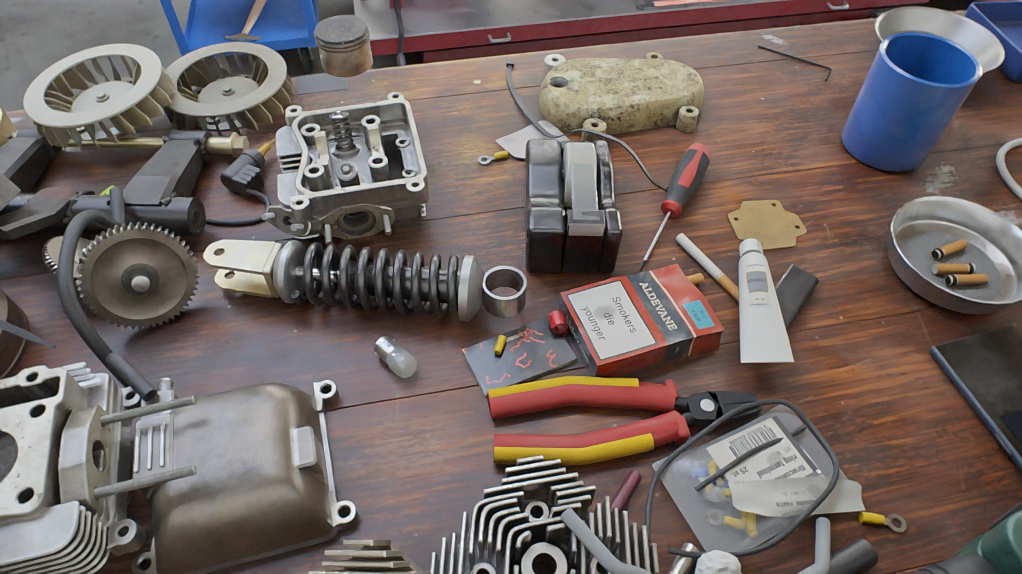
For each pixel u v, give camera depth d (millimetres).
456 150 628
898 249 516
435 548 401
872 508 417
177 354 486
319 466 400
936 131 575
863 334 500
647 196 591
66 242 449
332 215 534
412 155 576
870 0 2313
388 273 488
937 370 480
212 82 690
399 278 476
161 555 372
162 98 615
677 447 443
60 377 379
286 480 380
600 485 426
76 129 591
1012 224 533
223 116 649
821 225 570
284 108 668
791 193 595
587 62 674
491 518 377
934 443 445
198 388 469
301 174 527
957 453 440
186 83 671
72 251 448
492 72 707
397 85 692
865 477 430
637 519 413
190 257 496
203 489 373
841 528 409
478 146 632
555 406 453
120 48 636
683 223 571
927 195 594
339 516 404
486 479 429
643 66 670
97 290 469
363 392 468
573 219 495
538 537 390
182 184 562
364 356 486
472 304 479
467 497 421
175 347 490
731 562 370
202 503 370
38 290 523
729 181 604
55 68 621
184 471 363
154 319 494
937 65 594
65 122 570
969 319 509
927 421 455
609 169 545
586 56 727
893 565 395
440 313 487
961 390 465
